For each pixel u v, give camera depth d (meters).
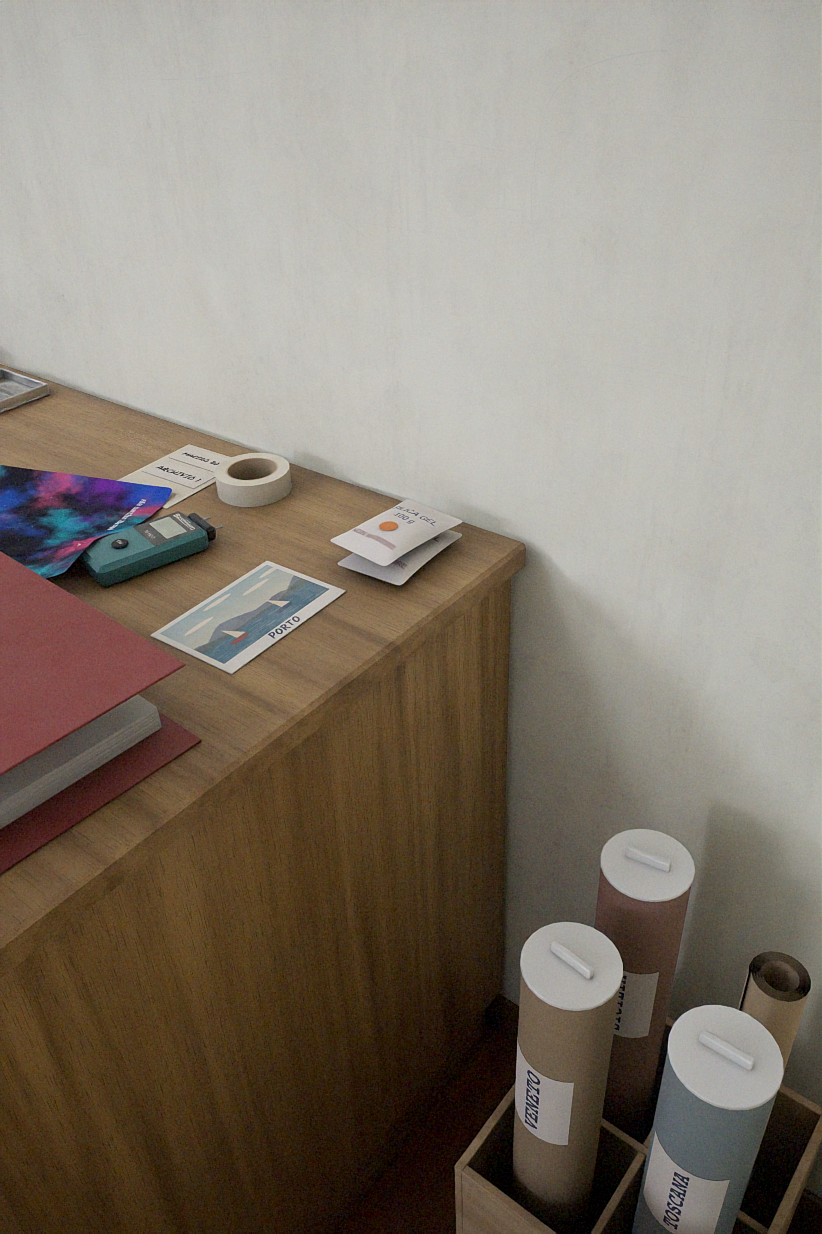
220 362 1.160
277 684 0.805
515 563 0.971
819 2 0.623
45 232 1.256
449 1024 1.290
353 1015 1.057
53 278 1.293
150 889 0.723
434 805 1.042
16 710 0.670
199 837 0.747
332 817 0.889
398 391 1.005
